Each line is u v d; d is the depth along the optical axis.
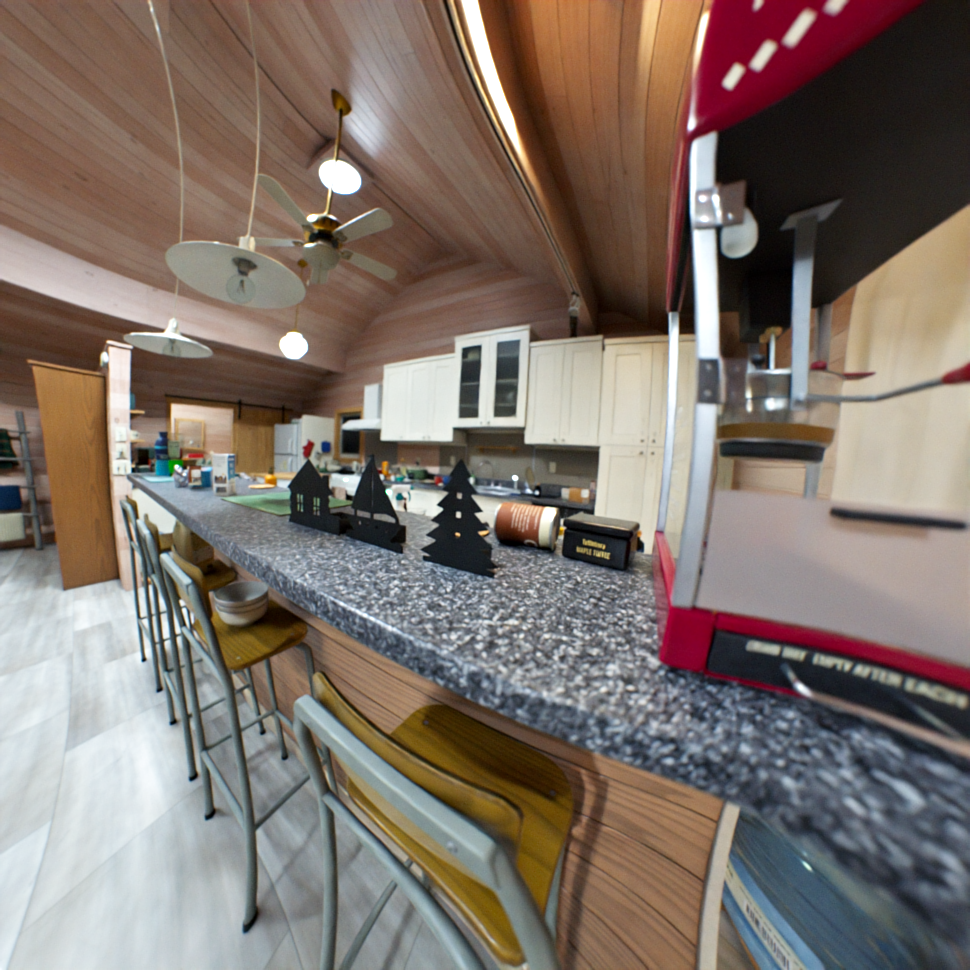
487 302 3.622
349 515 0.541
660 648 0.215
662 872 0.395
